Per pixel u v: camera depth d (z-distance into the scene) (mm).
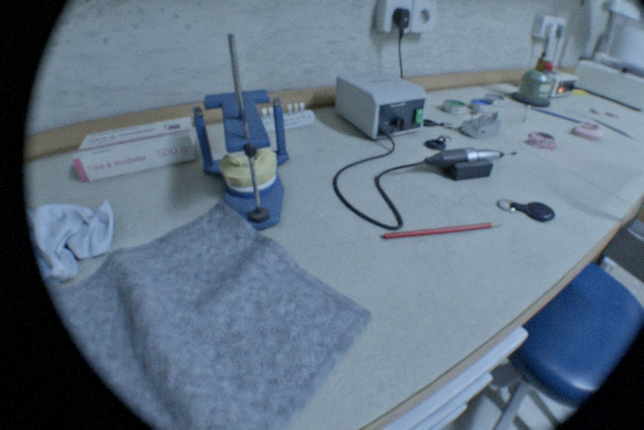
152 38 496
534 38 1068
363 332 242
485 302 270
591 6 1189
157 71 527
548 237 350
